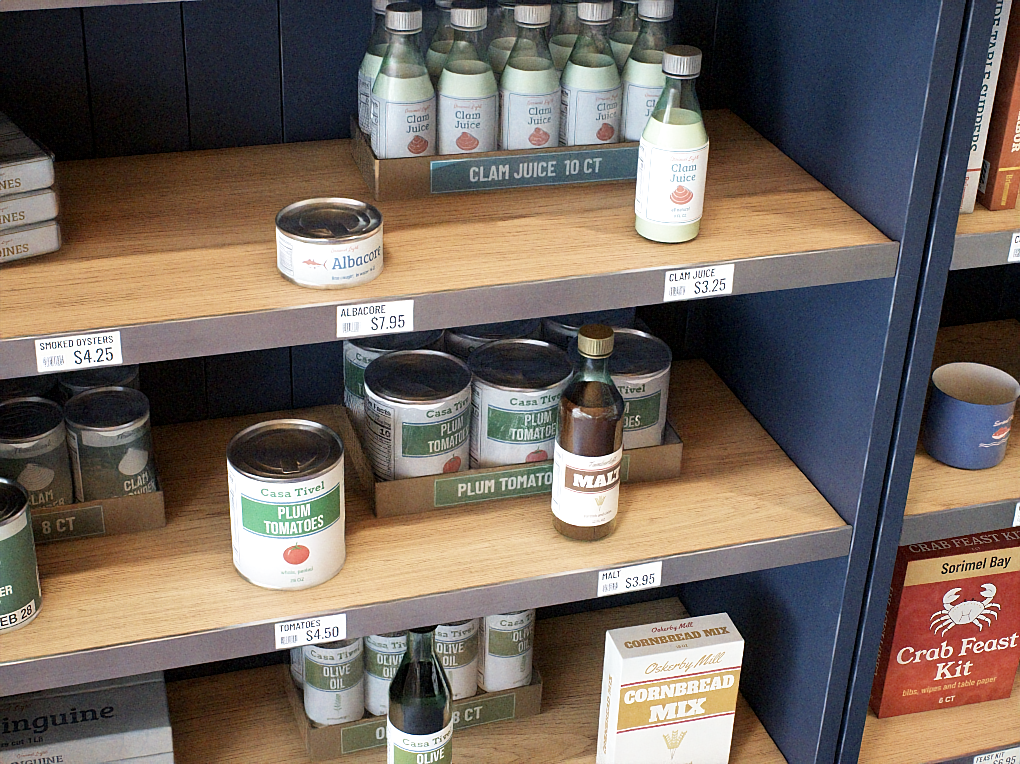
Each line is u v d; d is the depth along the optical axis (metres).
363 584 1.455
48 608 1.408
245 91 1.541
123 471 1.484
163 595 1.431
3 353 1.204
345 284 1.299
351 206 1.345
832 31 1.481
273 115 1.561
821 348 1.577
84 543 1.495
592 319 1.665
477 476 1.558
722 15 1.657
